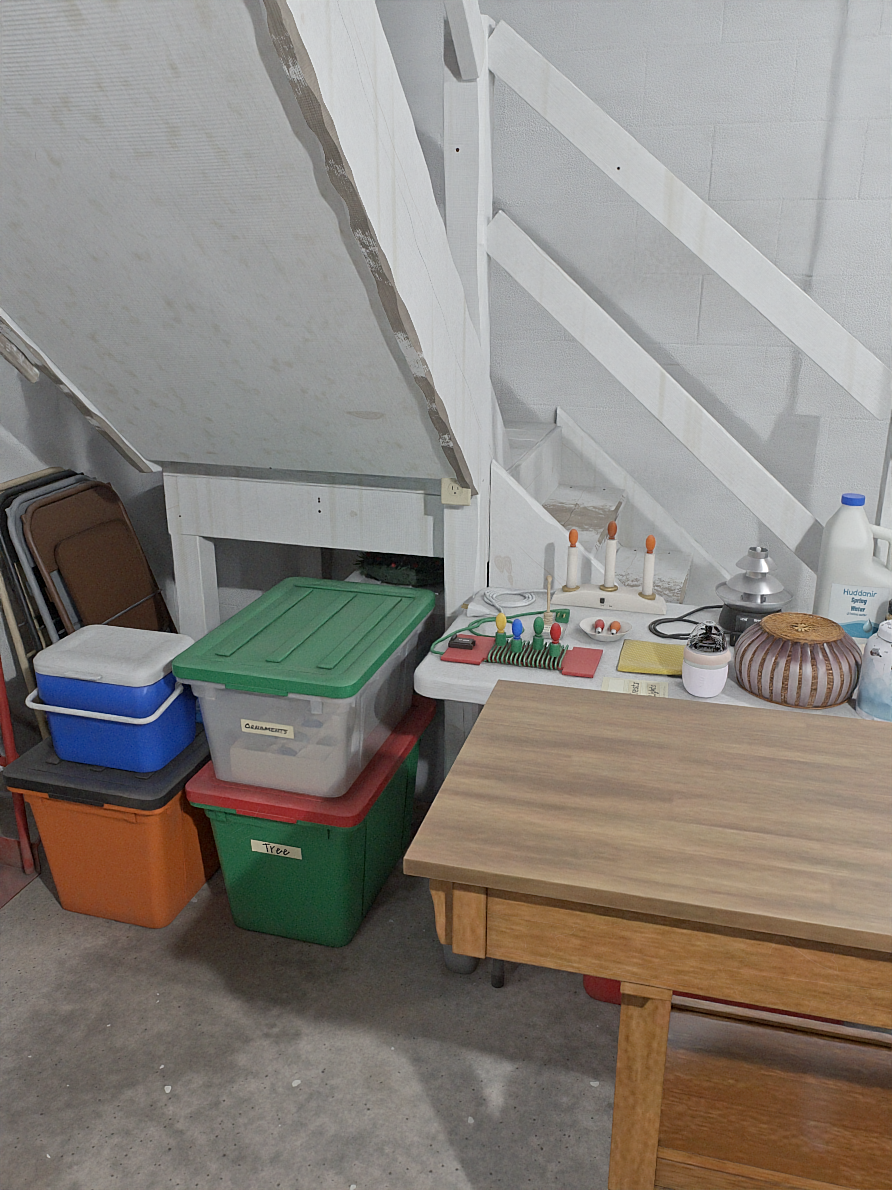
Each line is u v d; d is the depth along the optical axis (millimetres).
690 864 1039
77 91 1428
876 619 2014
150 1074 1949
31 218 1717
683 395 2185
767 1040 1394
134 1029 2060
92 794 2190
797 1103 1292
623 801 1155
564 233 3066
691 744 1286
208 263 1738
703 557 3221
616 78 2889
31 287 1912
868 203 2809
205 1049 2009
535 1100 1889
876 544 2143
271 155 1471
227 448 2387
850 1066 1350
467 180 2138
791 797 1163
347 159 1435
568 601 2274
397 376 1955
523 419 3288
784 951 1001
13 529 2816
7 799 2907
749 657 1811
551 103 2065
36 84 1431
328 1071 1955
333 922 2256
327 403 2102
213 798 2173
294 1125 1836
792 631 1813
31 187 1642
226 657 2128
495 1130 1825
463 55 1997
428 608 2444
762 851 1061
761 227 2905
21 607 2885
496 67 2073
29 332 2067
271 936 2334
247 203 1577
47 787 2222
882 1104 1291
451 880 1044
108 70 1381
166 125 1456
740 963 1019
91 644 2290
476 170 2127
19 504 2852
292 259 1684
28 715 3152
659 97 2873
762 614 2079
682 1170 1204
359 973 2216
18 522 2842
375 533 2569
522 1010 2109
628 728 1328
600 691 1437
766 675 1781
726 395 3082
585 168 2990
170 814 2271
